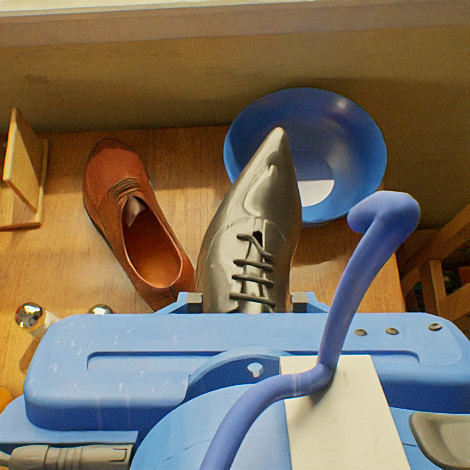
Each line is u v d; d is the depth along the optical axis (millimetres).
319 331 232
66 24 615
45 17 584
